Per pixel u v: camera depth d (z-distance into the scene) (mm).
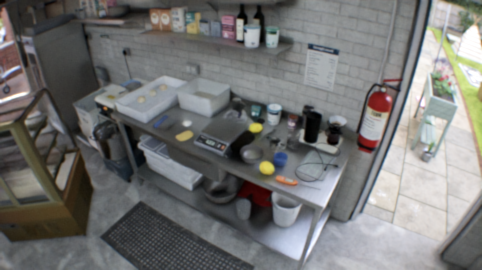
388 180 2725
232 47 1664
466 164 2885
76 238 2114
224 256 2066
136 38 2512
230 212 2189
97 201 2489
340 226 2279
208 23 1817
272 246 1925
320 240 2172
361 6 1336
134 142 2639
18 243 1966
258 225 2083
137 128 1988
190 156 1760
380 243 2103
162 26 2043
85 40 3016
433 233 2124
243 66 2020
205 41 1752
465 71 5811
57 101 2966
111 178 2761
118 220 2313
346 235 2198
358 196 2280
